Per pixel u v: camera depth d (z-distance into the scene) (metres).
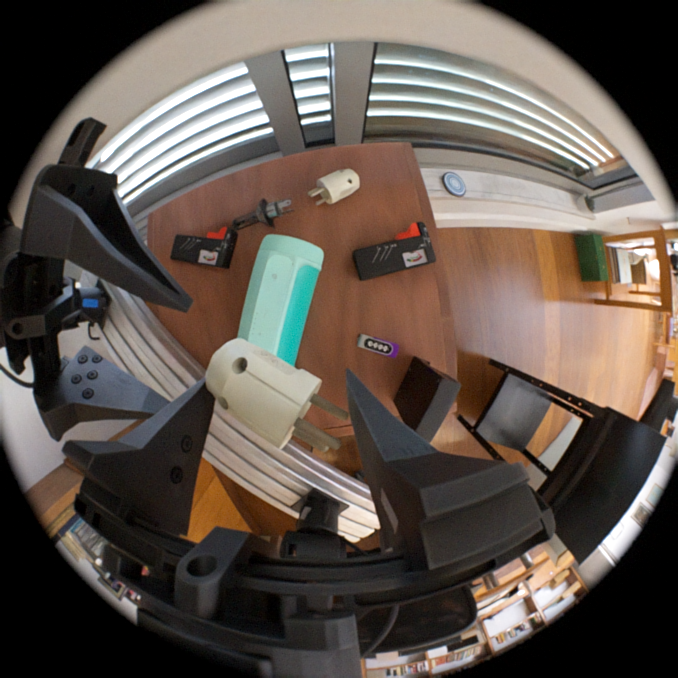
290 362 0.254
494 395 0.841
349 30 0.067
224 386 0.086
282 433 0.083
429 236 0.289
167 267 0.291
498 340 0.965
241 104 0.291
